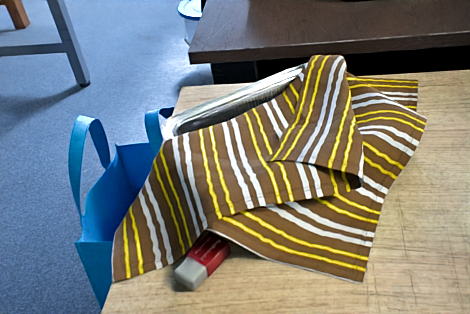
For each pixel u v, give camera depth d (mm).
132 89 2243
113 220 1236
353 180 460
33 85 2396
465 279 407
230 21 812
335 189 455
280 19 792
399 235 449
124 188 1272
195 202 451
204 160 489
